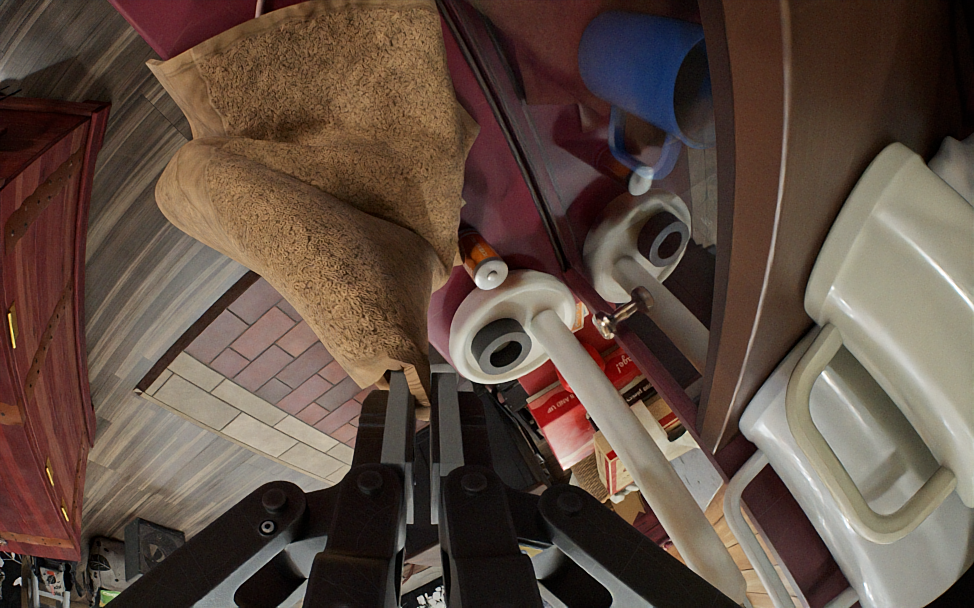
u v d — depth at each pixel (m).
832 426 0.147
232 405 1.334
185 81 0.159
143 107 0.610
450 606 0.072
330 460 1.787
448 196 0.245
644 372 0.321
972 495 0.060
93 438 1.060
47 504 0.609
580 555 0.071
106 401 1.082
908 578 0.100
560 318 0.381
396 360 0.108
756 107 0.067
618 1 0.207
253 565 0.064
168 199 0.182
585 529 0.074
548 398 0.777
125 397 1.112
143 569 1.417
